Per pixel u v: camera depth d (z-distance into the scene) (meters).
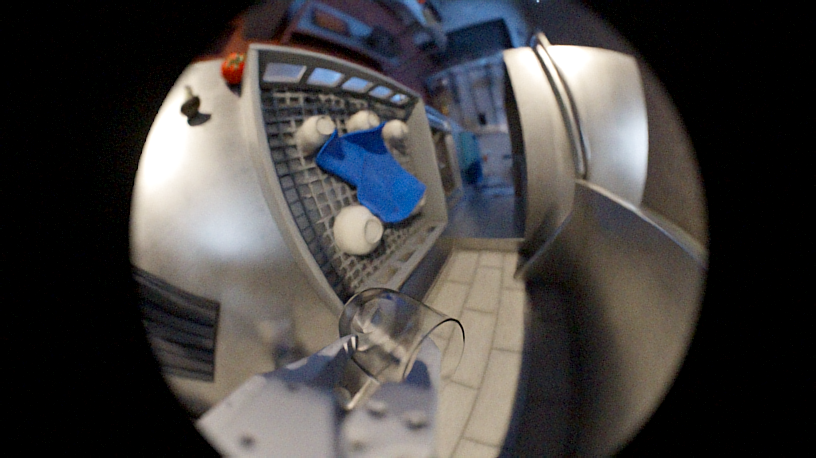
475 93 2.112
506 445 0.092
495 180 2.168
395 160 0.429
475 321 0.353
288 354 0.178
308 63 0.110
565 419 0.083
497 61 1.506
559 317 0.268
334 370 0.053
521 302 0.355
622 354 0.064
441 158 1.023
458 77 2.031
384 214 0.390
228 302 0.112
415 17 0.449
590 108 0.176
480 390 0.202
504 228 0.624
